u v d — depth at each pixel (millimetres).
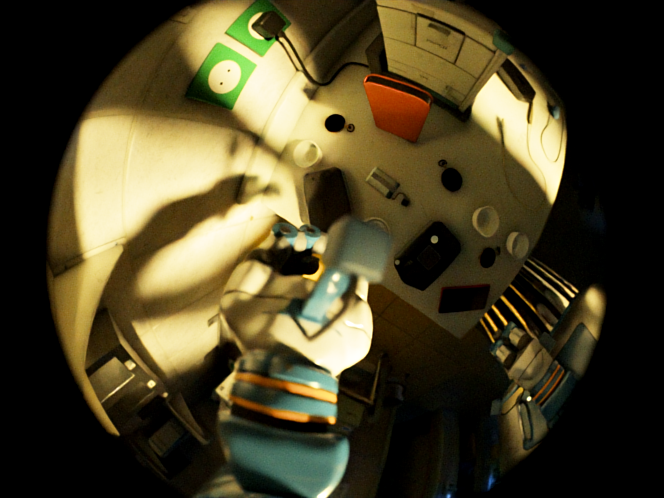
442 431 1110
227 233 364
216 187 260
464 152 218
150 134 96
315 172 294
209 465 326
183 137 144
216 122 175
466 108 159
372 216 315
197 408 665
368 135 271
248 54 117
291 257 169
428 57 104
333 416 62
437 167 248
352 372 1286
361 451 848
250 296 93
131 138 75
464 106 157
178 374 388
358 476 599
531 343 90
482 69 62
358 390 1454
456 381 1298
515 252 217
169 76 62
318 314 85
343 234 52
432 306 322
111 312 117
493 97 140
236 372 73
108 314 103
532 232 192
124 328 150
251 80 161
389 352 1457
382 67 178
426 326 1262
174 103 97
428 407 1543
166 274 238
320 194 303
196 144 171
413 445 1217
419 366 1396
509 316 267
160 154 127
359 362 1316
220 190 273
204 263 338
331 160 308
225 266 425
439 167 246
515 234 200
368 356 1551
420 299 327
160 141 116
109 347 76
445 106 190
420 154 252
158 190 155
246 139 248
